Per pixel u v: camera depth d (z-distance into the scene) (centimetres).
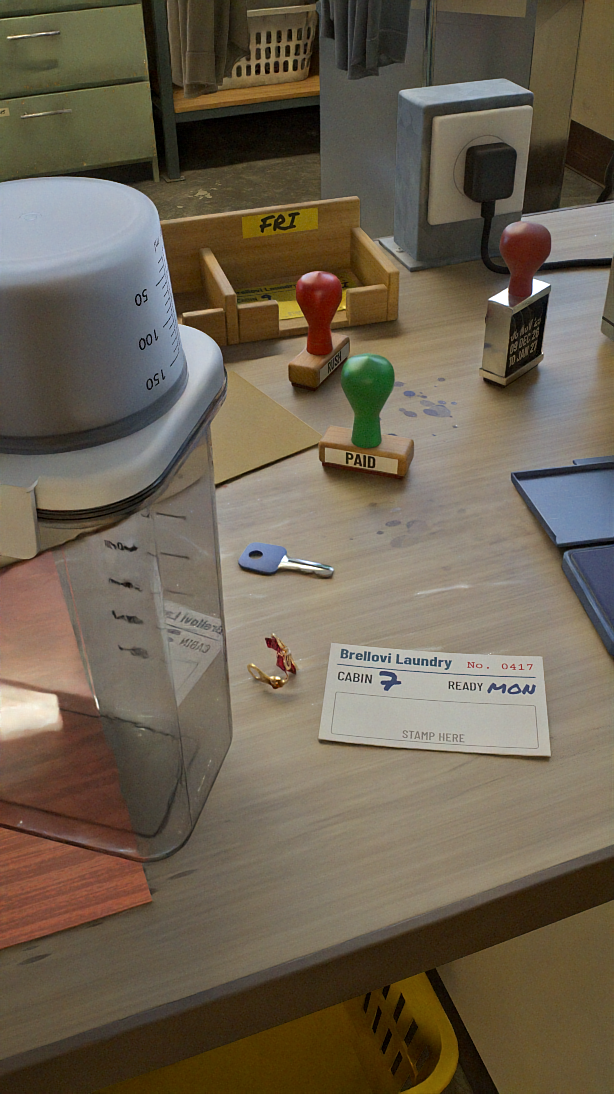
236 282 80.3
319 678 47.9
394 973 39.1
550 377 69.2
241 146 397.1
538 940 90.5
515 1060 103.4
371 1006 119.7
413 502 58.5
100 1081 36.3
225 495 59.4
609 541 55.4
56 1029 35.0
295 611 51.5
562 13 251.8
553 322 75.6
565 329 74.7
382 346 73.1
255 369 70.9
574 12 264.9
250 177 368.9
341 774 43.5
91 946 37.5
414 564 54.2
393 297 74.9
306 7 355.7
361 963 37.7
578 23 273.1
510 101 78.0
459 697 46.7
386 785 43.0
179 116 355.6
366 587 52.8
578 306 77.6
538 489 58.2
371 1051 122.0
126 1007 35.6
